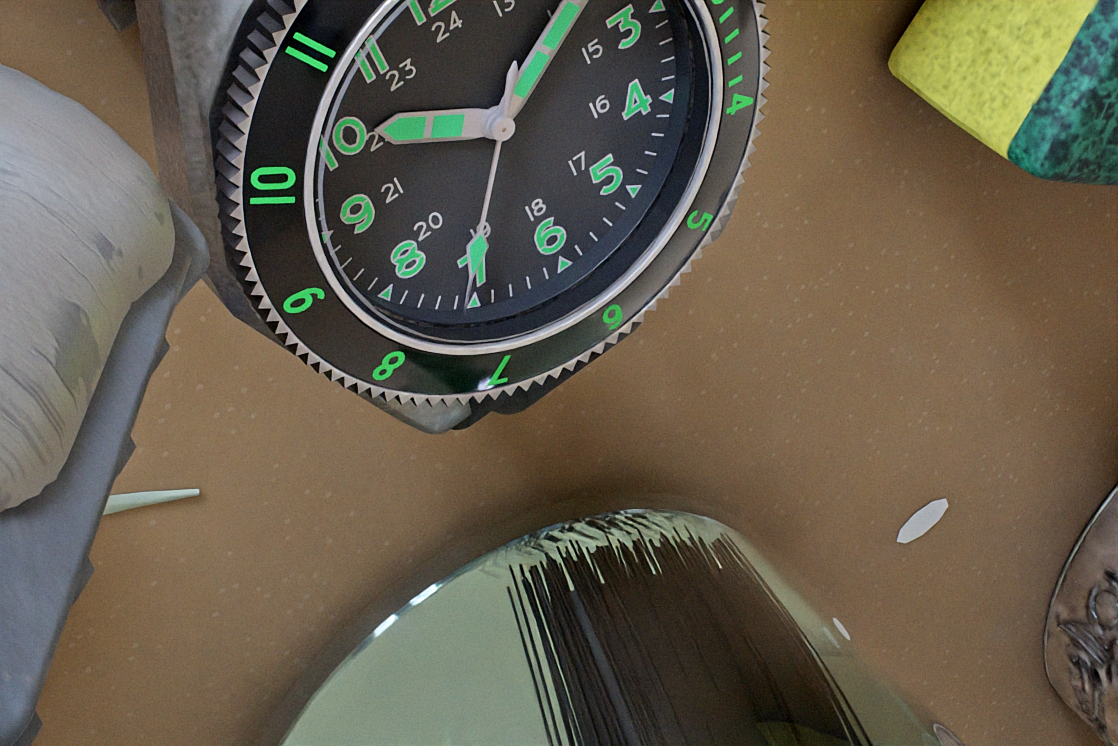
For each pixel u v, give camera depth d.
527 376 0.187
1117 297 0.338
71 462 0.069
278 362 0.267
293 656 0.292
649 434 0.304
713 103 0.182
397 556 0.292
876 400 0.323
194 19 0.165
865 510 0.334
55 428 0.069
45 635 0.061
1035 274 0.326
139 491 0.266
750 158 0.288
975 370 0.330
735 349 0.304
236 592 0.282
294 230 0.170
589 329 0.187
